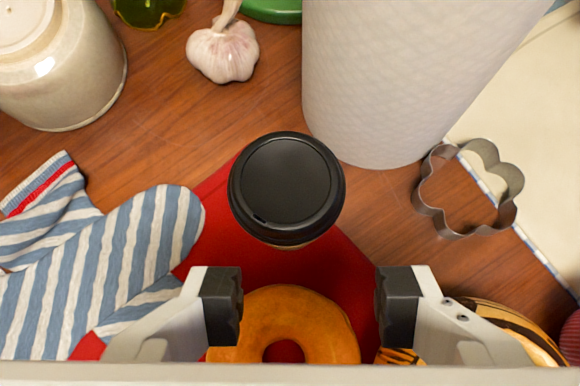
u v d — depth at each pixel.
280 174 0.226
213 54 0.325
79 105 0.327
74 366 0.082
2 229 0.301
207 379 0.076
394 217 0.326
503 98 0.344
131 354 0.093
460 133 0.338
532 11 0.168
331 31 0.206
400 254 0.319
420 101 0.225
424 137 0.278
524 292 0.308
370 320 0.308
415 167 0.335
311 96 0.291
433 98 0.223
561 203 0.322
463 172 0.332
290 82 0.357
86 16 0.306
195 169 0.342
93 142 0.351
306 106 0.321
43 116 0.323
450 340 0.101
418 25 0.169
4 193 0.343
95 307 0.313
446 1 0.154
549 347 0.232
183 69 0.364
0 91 0.298
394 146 0.287
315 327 0.273
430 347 0.108
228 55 0.323
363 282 0.314
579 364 0.260
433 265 0.316
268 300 0.279
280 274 0.318
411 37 0.177
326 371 0.077
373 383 0.074
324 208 0.218
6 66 0.290
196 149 0.346
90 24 0.308
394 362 0.241
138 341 0.097
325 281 0.316
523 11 0.165
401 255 0.319
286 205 0.221
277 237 0.222
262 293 0.284
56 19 0.291
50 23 0.287
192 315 0.111
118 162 0.346
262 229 0.218
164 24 0.376
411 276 0.117
